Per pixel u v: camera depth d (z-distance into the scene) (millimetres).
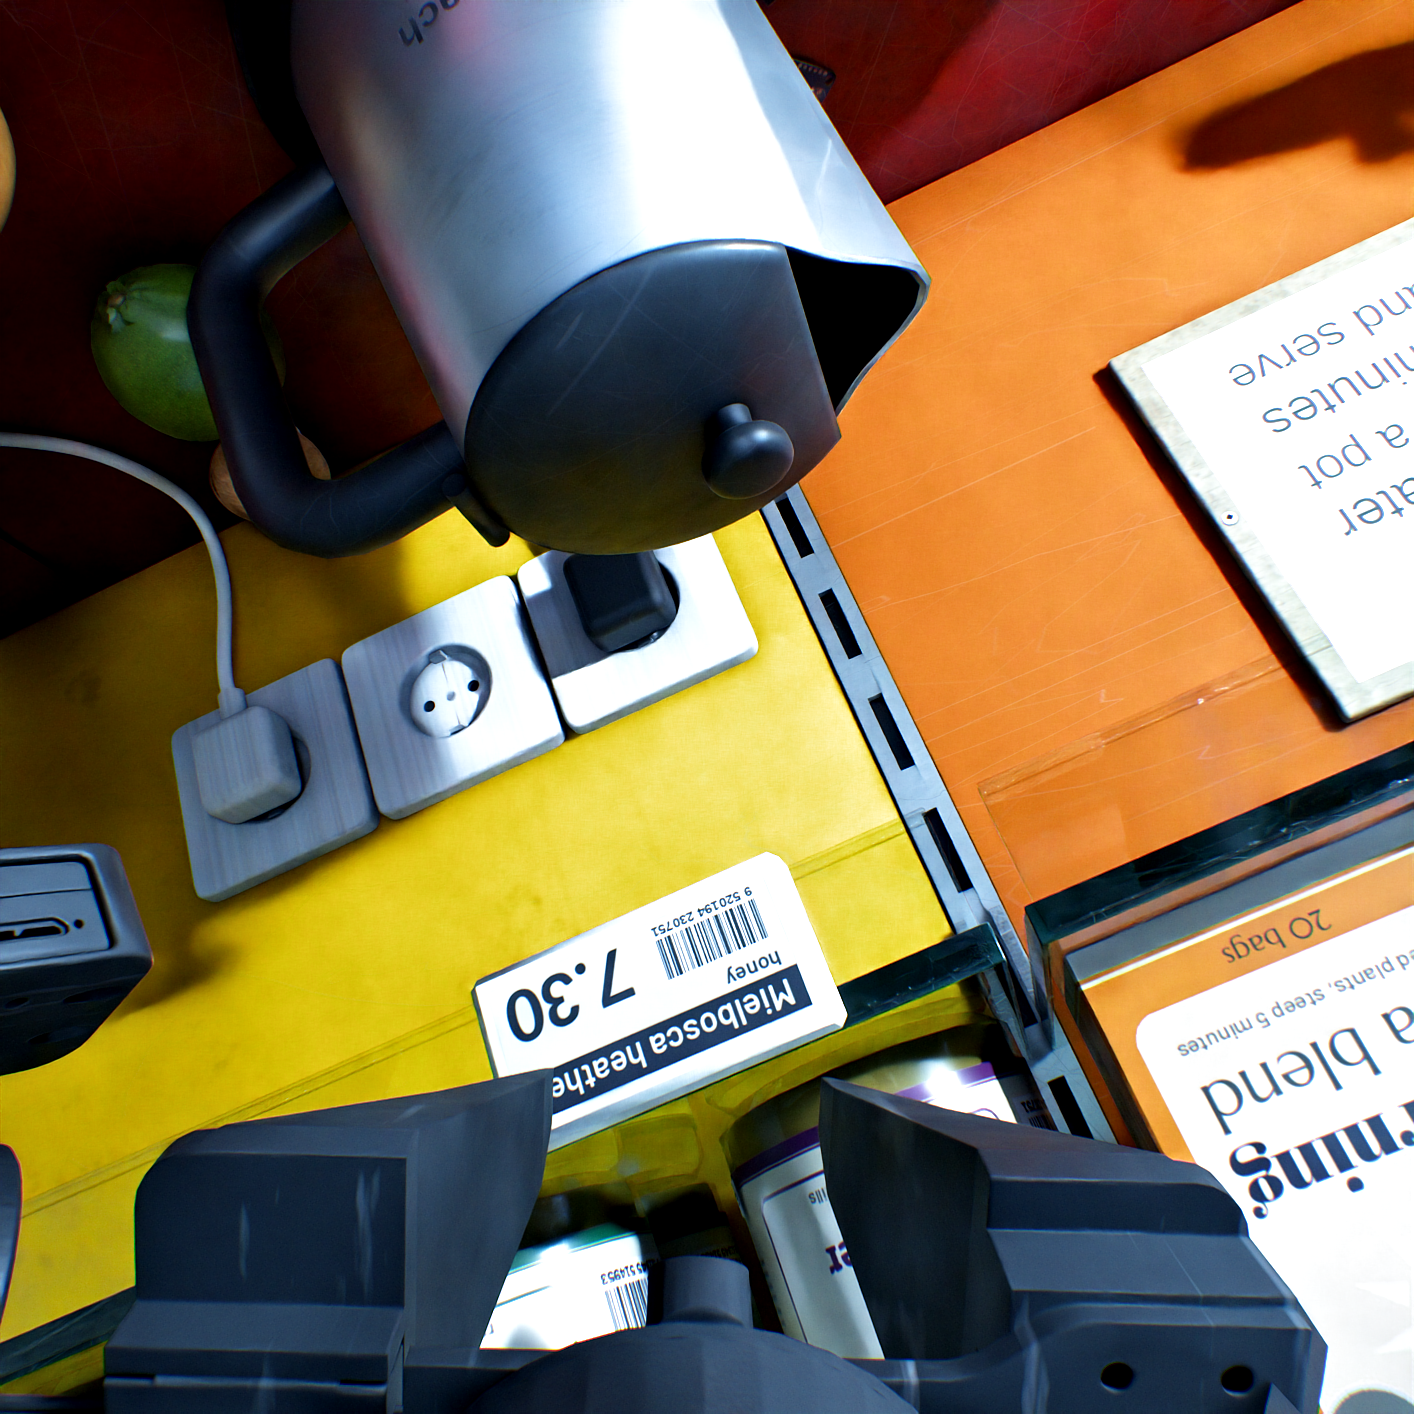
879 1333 171
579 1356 108
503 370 285
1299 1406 121
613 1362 106
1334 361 462
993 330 516
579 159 287
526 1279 251
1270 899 237
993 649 463
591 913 467
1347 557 433
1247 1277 126
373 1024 473
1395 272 469
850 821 453
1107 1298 123
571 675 497
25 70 383
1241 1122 224
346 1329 129
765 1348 107
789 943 225
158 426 449
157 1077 489
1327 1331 209
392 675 521
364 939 488
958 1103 243
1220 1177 222
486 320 290
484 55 304
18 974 213
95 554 575
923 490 496
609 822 479
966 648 466
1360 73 515
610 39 302
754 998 222
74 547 567
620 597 476
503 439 302
